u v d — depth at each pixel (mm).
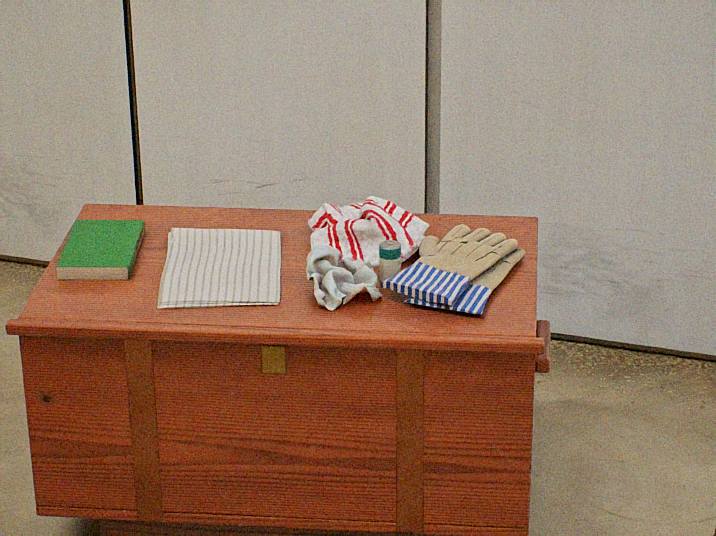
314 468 2725
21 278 3784
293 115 3476
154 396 2697
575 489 3024
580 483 3041
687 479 3049
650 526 2922
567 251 3407
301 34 3400
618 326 3437
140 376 2685
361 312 2669
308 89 3443
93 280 2777
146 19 3493
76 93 3613
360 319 2649
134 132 3623
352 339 2600
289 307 2687
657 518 2943
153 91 3554
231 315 2665
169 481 2761
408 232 2862
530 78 3288
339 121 3449
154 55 3520
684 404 3277
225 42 3459
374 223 2808
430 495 2725
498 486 2707
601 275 3405
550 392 3323
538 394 3316
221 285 2743
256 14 3413
